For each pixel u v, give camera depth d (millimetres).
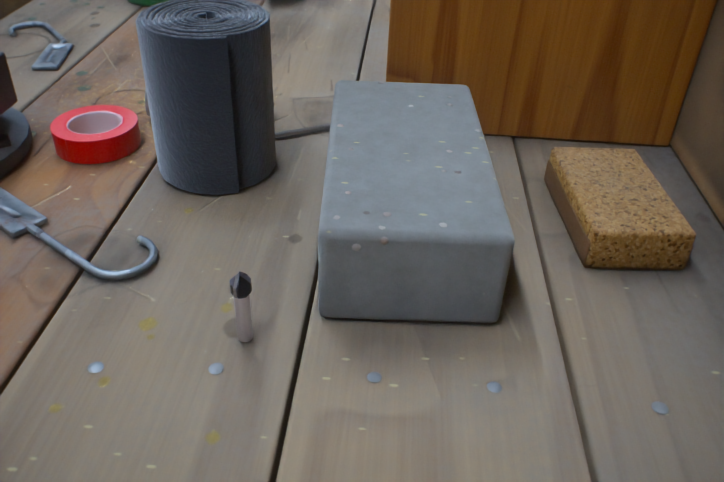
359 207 356
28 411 316
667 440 313
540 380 341
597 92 534
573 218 437
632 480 295
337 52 715
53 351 348
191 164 459
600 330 374
